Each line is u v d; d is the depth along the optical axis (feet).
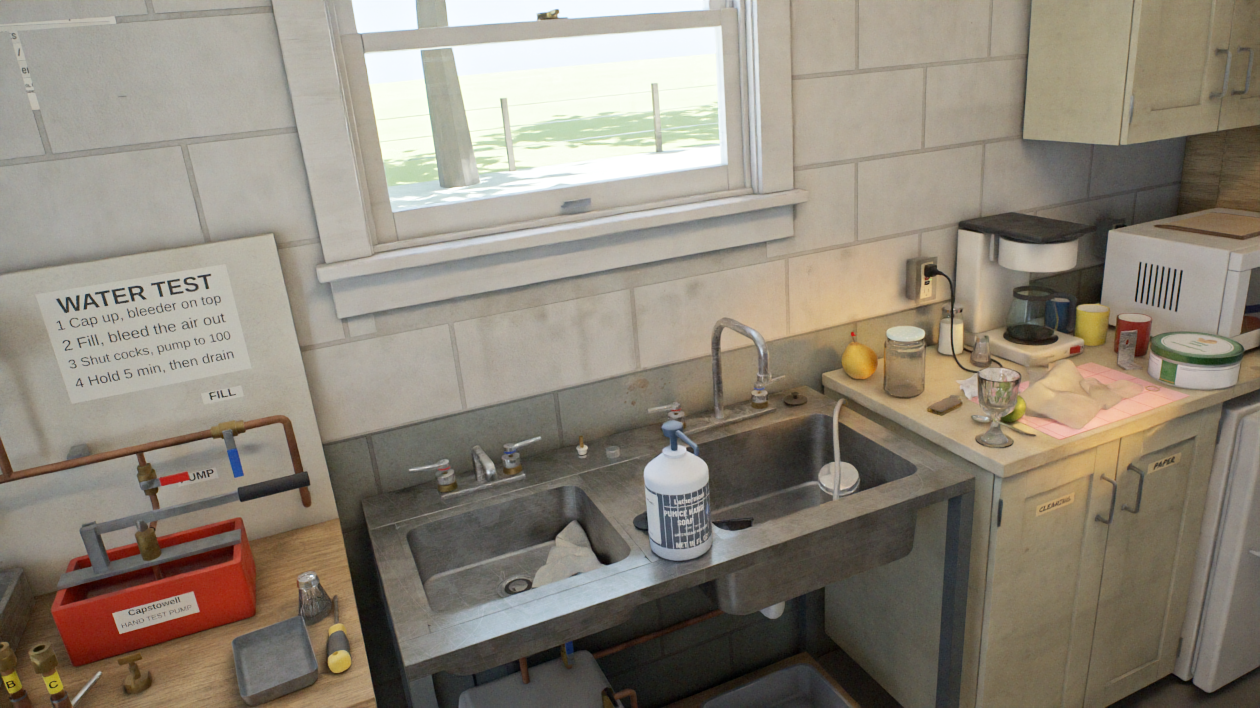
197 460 5.108
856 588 7.215
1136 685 6.806
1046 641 6.130
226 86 4.684
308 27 4.718
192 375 4.957
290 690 3.968
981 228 6.852
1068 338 6.906
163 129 4.619
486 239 5.448
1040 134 6.912
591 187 5.854
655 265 6.104
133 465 4.966
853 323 7.005
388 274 5.302
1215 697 7.069
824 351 6.959
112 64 4.435
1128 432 5.699
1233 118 6.644
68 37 4.322
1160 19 6.042
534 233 5.512
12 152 4.365
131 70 4.478
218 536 4.694
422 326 5.538
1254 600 6.772
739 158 6.257
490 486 5.657
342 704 3.889
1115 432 5.639
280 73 4.775
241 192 4.870
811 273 6.680
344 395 5.455
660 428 6.360
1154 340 6.360
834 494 5.741
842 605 7.489
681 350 6.395
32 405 4.658
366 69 5.059
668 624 7.124
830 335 6.937
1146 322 6.630
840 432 6.234
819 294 6.771
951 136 6.857
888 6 6.267
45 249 4.551
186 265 4.778
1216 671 6.858
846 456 6.211
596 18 5.531
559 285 5.847
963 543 5.421
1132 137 6.231
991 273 7.046
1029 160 7.280
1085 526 5.893
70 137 4.452
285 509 5.416
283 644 4.336
